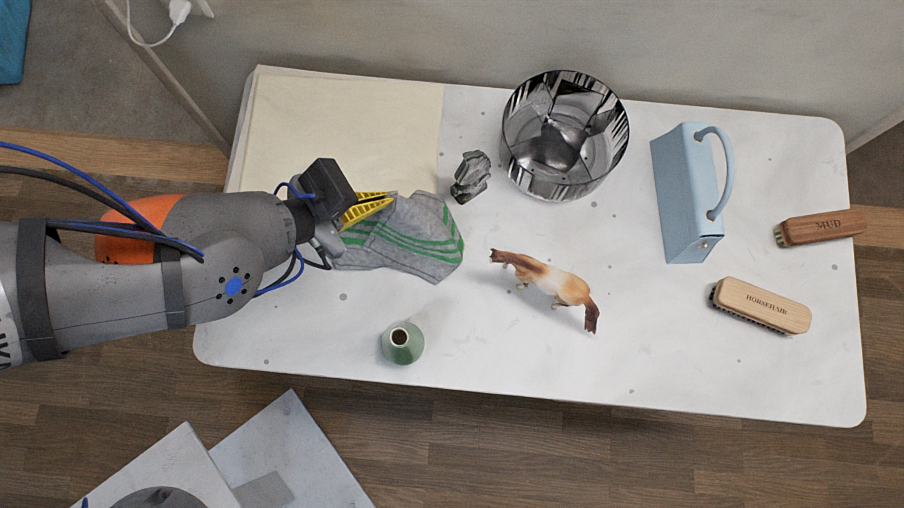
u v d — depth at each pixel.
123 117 1.919
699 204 0.944
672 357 1.002
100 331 0.517
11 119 1.914
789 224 1.012
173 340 1.738
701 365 0.999
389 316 1.016
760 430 1.687
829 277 1.040
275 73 1.093
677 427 1.687
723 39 0.952
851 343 1.011
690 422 1.691
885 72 0.995
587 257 1.046
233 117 1.407
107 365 1.718
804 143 1.105
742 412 0.980
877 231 1.837
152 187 1.859
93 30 2.000
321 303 1.021
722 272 1.041
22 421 1.677
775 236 1.057
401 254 0.995
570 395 0.985
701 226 0.936
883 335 1.759
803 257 1.049
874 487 1.651
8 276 0.462
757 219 1.066
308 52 1.105
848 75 1.013
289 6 0.977
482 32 0.995
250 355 0.997
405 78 1.161
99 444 1.663
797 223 1.012
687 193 0.968
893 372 1.732
